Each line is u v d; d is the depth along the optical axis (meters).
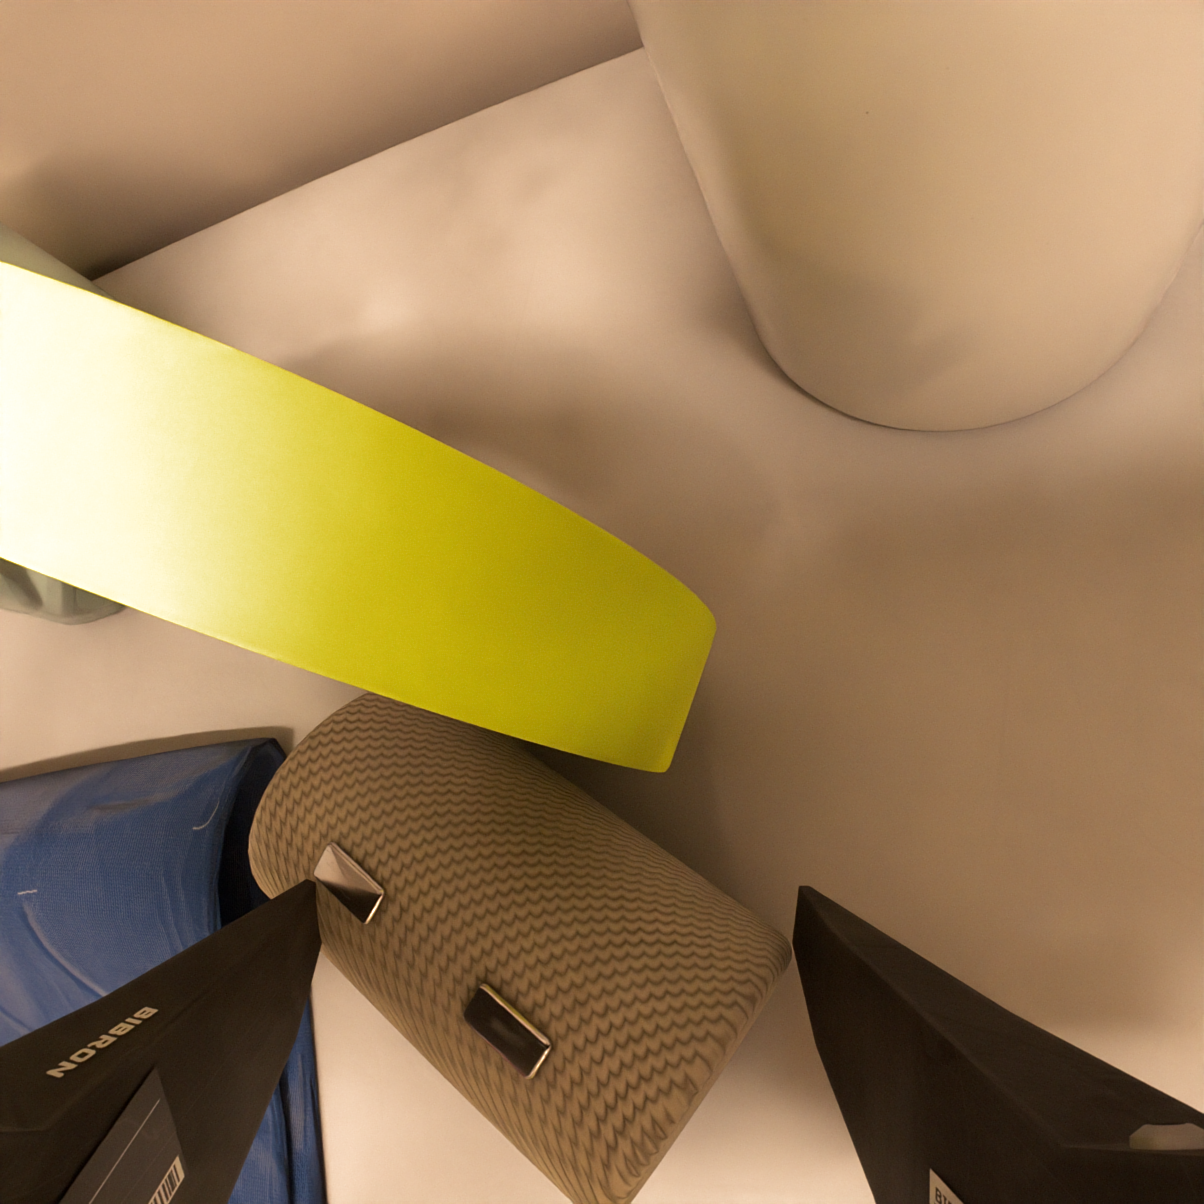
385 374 0.195
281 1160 0.150
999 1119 0.069
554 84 0.200
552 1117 0.095
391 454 0.058
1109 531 0.128
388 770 0.119
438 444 0.060
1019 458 0.136
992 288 0.097
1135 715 0.120
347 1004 0.158
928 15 0.063
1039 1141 0.064
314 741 0.123
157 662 0.200
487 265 0.192
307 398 0.056
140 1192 0.072
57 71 0.197
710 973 0.099
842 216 0.092
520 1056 0.096
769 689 0.143
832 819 0.133
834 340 0.121
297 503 0.056
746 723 0.143
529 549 0.065
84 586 0.052
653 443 0.163
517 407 0.178
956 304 0.102
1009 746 0.126
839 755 0.136
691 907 0.108
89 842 0.159
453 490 0.061
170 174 0.234
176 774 0.166
